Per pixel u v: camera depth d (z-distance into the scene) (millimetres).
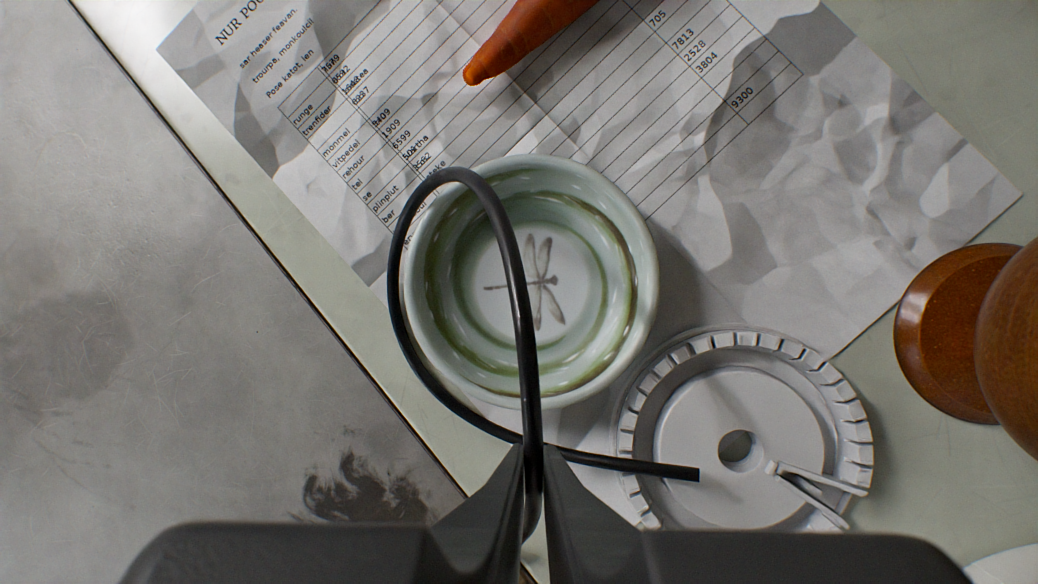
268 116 229
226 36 231
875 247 200
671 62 208
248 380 1198
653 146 209
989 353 144
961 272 189
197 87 233
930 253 197
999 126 195
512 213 207
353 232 225
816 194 202
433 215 197
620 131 211
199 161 237
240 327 1200
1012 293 140
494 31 205
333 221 226
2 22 1270
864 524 202
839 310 201
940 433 198
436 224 200
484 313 209
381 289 224
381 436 1160
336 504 1174
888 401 200
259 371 1195
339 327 227
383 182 223
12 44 1267
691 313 208
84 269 1247
